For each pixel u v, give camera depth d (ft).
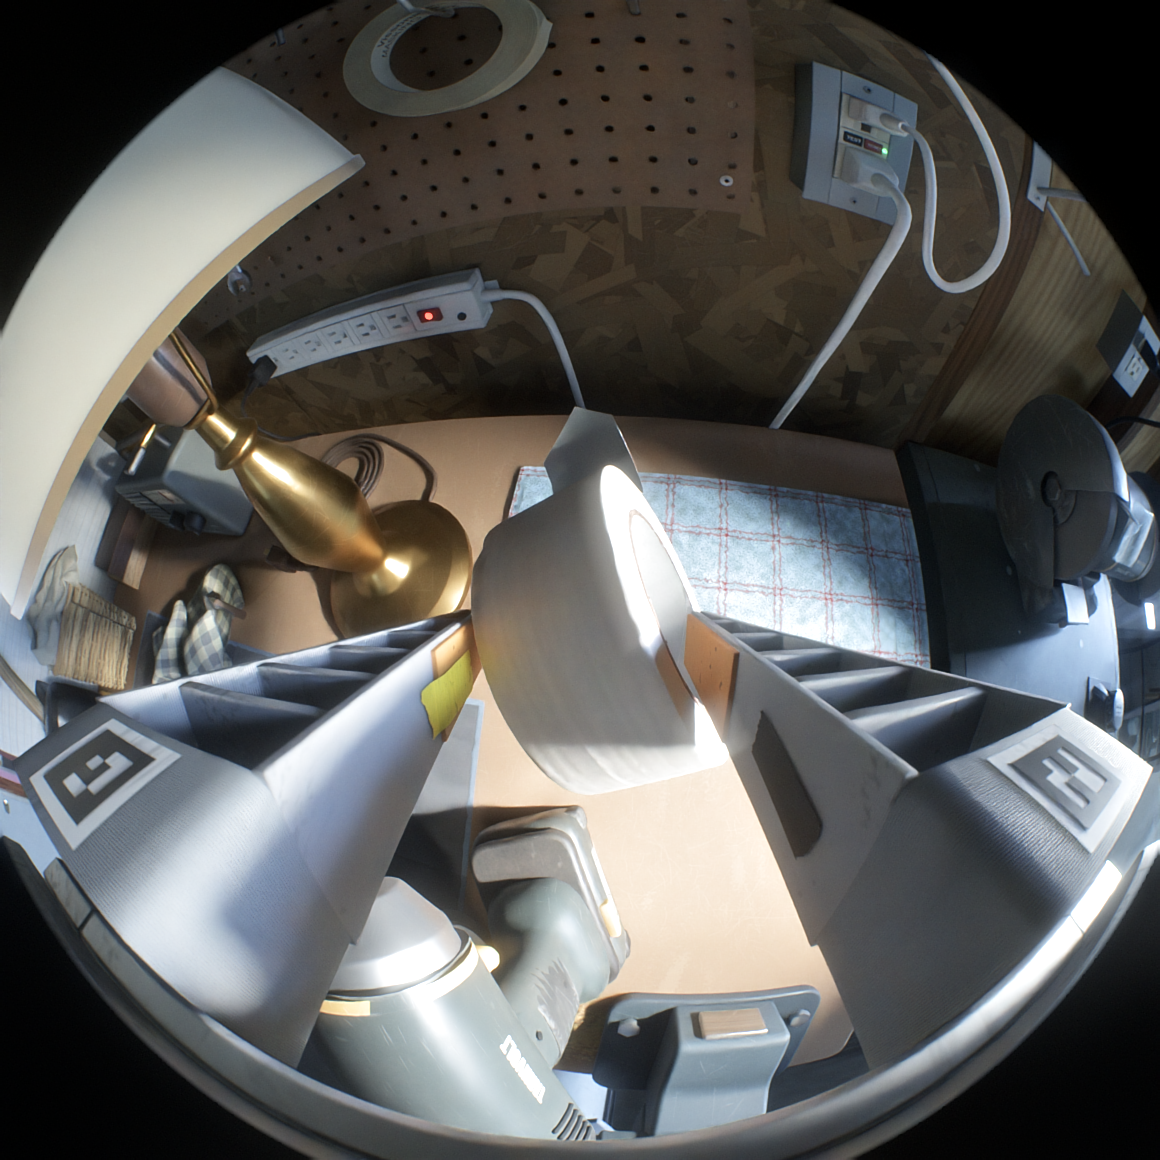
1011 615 0.944
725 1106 0.289
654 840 0.821
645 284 0.943
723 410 1.376
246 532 1.306
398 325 1.040
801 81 0.235
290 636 1.114
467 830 0.870
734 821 0.811
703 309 0.989
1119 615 2.057
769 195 0.596
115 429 1.416
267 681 0.172
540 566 0.287
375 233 0.716
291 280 0.807
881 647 0.877
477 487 1.196
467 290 0.917
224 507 1.153
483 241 0.838
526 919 0.548
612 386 1.355
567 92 0.379
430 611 1.021
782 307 0.912
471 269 0.916
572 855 0.671
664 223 0.747
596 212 0.741
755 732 0.197
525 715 0.282
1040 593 0.819
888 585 0.927
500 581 0.301
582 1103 0.834
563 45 0.250
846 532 0.993
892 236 0.369
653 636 0.266
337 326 1.002
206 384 0.355
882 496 1.029
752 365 1.149
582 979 0.498
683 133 0.454
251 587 1.207
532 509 0.346
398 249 0.839
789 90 0.286
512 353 1.249
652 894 0.773
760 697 0.195
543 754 0.290
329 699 0.173
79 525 1.182
